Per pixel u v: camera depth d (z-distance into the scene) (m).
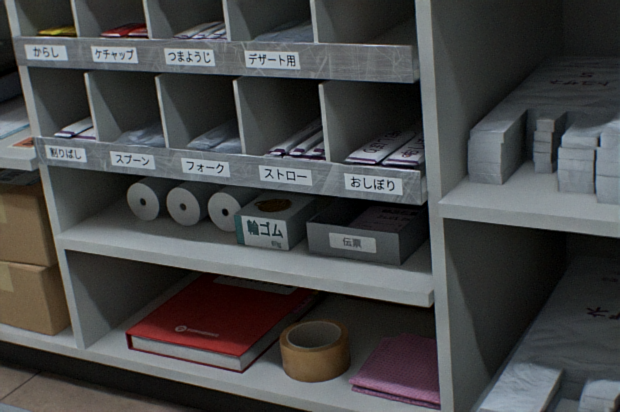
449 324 1.268
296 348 1.467
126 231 1.537
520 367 1.358
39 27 1.477
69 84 1.542
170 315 1.646
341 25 1.237
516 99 1.308
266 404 1.547
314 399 1.432
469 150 1.230
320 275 1.328
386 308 1.656
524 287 1.517
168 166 1.376
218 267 1.404
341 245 1.363
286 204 1.444
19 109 1.777
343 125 1.267
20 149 1.565
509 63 1.362
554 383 1.314
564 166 1.176
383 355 1.497
